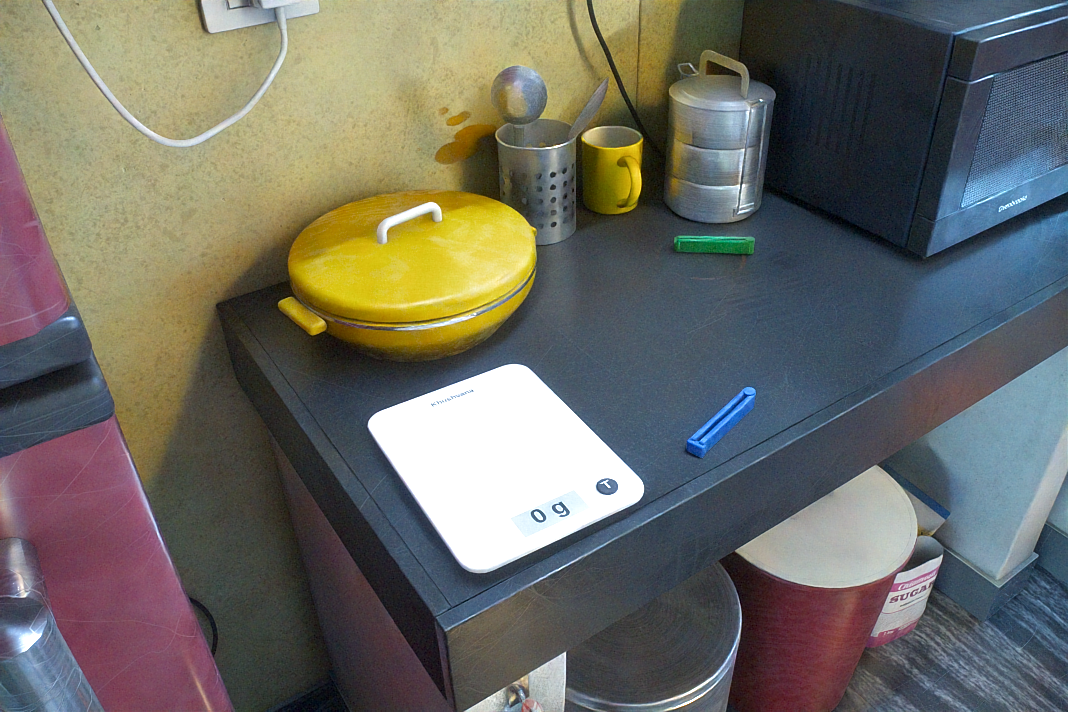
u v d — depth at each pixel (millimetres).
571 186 1078
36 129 817
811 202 1141
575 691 1039
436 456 759
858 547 1234
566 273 1042
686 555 779
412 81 1014
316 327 848
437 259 872
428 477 738
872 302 973
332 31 933
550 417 798
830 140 1079
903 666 1521
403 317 827
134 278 941
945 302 969
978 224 1055
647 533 723
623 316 963
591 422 819
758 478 785
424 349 864
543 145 1166
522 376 850
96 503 276
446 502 714
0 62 774
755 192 1111
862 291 992
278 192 987
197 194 936
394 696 1020
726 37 1256
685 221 1143
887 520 1275
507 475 738
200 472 1108
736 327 940
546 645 719
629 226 1136
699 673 1053
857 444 868
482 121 1094
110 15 807
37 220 235
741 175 1084
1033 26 918
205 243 967
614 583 732
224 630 1260
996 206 1060
